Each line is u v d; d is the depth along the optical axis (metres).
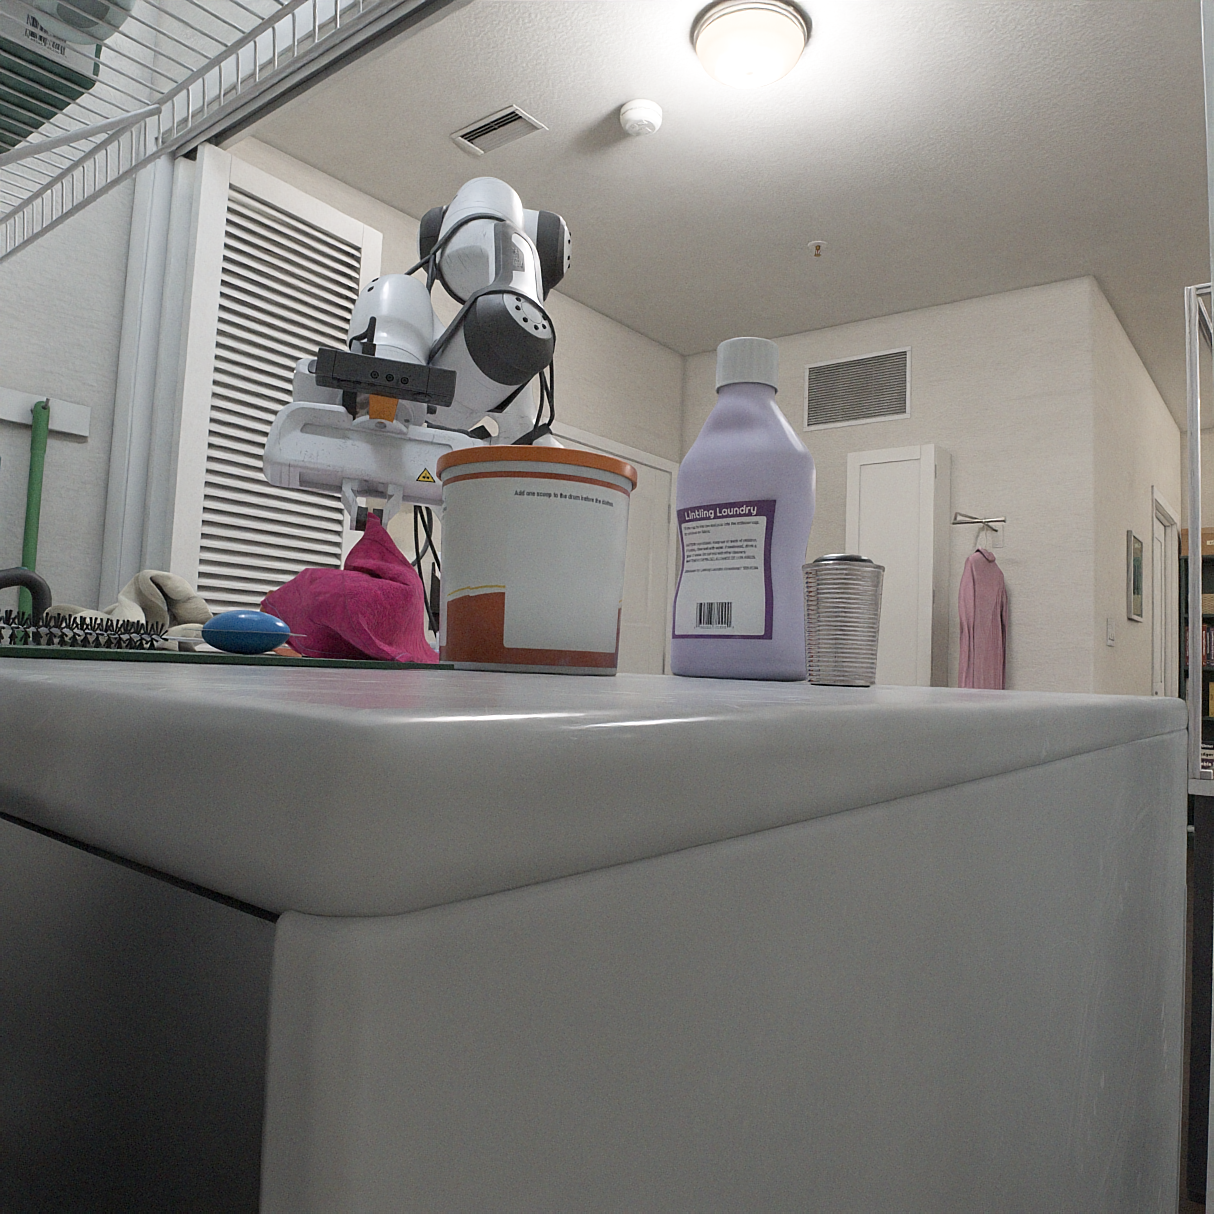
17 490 1.739
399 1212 0.092
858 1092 0.181
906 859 0.202
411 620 0.800
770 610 0.673
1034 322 3.959
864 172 3.131
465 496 0.540
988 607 3.710
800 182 3.217
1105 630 3.915
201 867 0.105
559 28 2.473
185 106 1.801
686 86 2.705
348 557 0.809
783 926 0.157
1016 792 0.273
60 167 0.883
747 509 0.686
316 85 1.647
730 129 2.916
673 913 0.131
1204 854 1.765
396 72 2.688
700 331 4.699
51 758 0.131
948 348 4.185
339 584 0.733
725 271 3.975
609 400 4.565
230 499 1.973
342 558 2.116
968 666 3.548
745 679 0.683
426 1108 0.095
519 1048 0.106
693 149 3.040
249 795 0.098
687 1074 0.133
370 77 2.715
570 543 0.531
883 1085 0.192
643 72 2.648
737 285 4.115
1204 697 5.870
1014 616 3.921
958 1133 0.231
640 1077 0.124
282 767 0.096
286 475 0.851
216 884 0.105
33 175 1.760
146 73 1.933
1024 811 0.280
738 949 0.145
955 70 2.568
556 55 2.587
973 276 3.903
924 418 4.231
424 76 2.703
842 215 3.437
